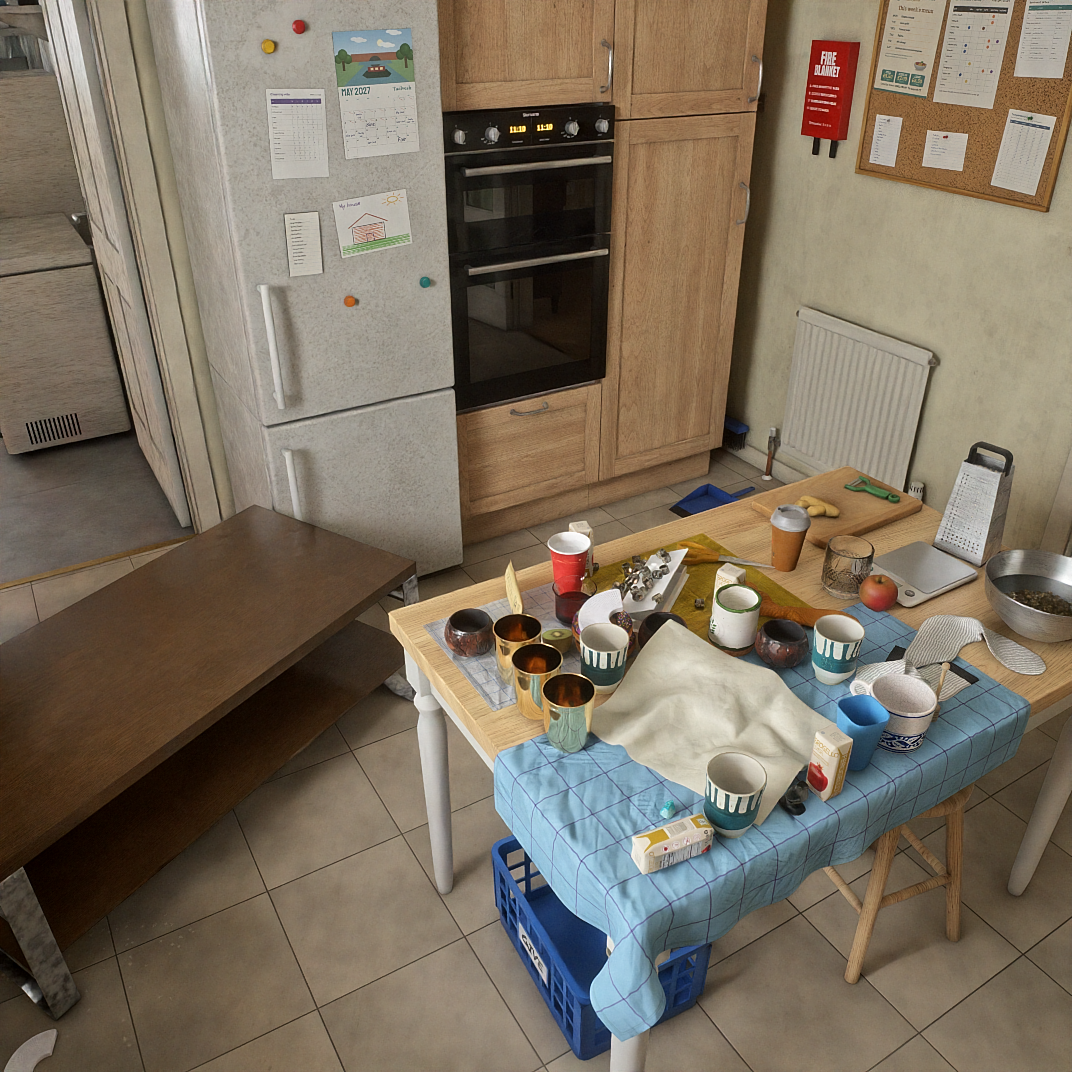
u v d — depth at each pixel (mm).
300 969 1907
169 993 1855
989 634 1638
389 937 1975
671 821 1284
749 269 3664
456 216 2694
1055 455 2753
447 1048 1763
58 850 1964
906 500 2050
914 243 2981
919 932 1980
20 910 1648
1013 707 1481
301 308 2500
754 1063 1736
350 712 2596
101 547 3359
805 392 3505
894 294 3102
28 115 4168
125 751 1831
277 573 2394
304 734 2282
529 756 1393
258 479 2857
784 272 3507
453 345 2879
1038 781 2360
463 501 3193
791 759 1357
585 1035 1692
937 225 2890
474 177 2669
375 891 2077
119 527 3485
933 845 2185
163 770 2173
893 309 3122
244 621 2212
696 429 3636
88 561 3271
